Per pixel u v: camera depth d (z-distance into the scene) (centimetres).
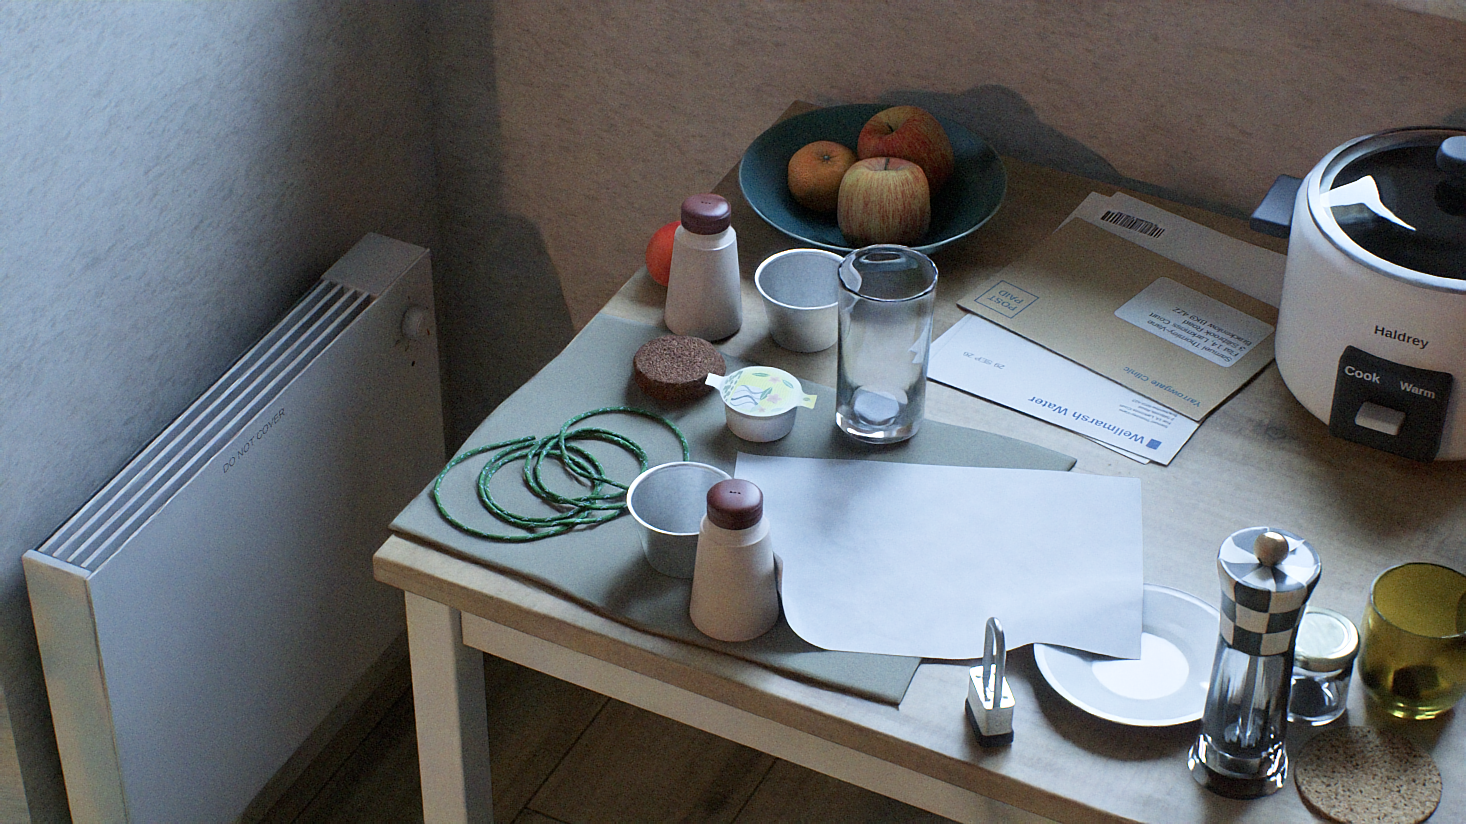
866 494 216.4
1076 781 193.9
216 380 258.0
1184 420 223.6
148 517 244.1
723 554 199.8
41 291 235.7
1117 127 249.6
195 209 252.6
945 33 252.4
